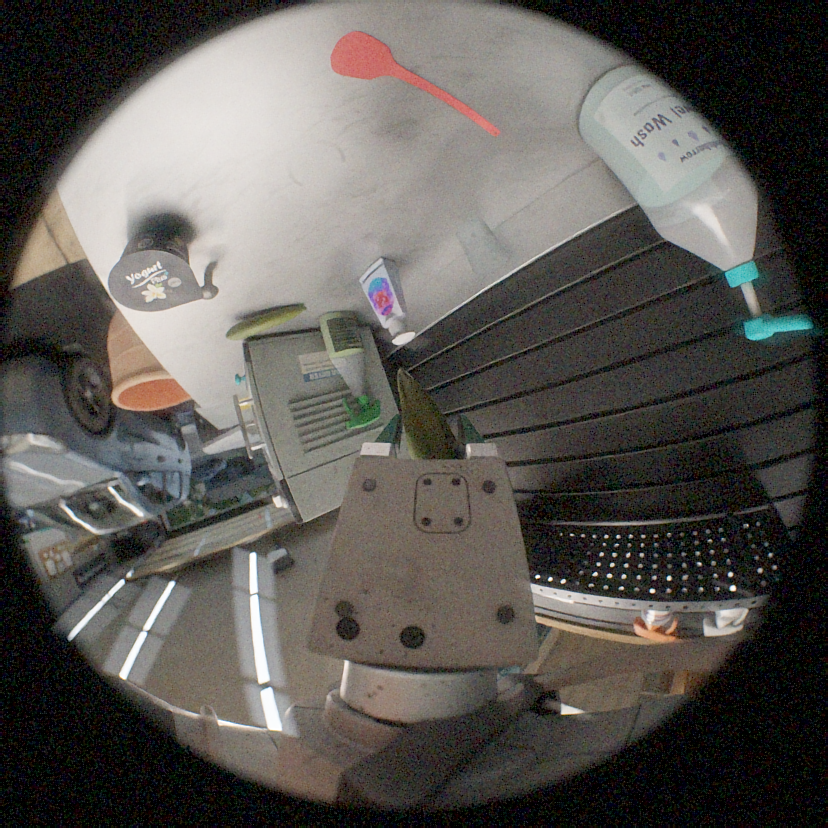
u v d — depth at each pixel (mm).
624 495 301
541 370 398
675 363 207
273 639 1002
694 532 181
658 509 245
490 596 58
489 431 526
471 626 51
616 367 297
